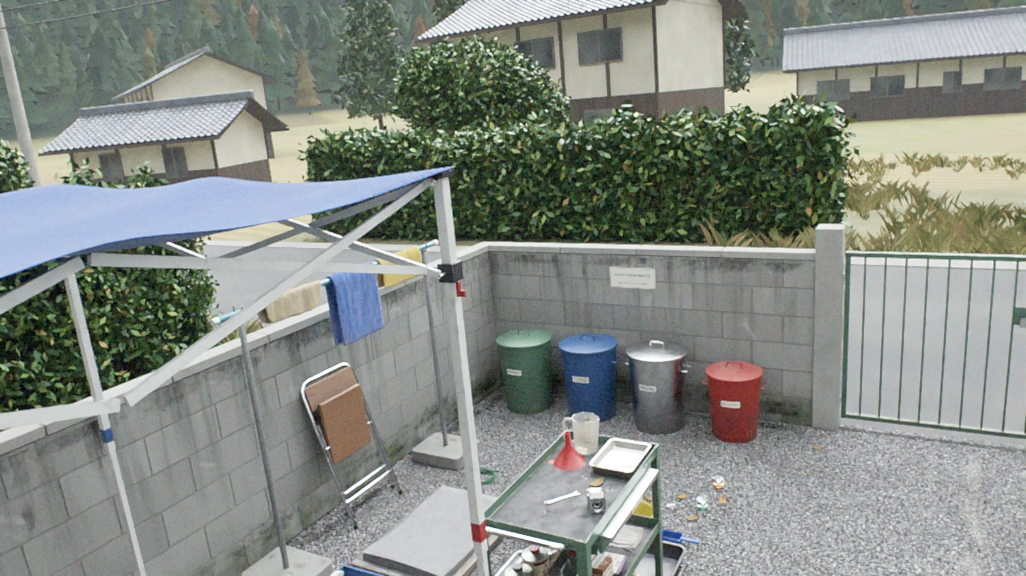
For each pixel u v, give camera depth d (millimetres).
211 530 3644
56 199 2519
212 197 2082
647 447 3042
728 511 4033
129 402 1161
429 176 1820
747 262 4858
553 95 17640
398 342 4895
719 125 11296
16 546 2832
